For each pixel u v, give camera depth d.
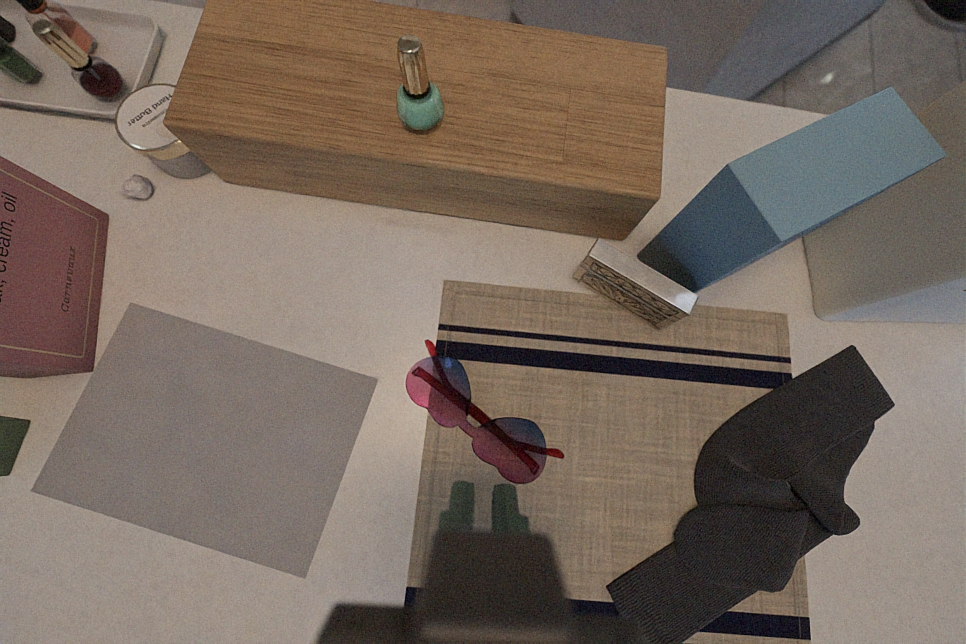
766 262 0.434
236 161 0.376
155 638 0.334
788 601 0.363
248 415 0.374
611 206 0.365
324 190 0.407
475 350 0.397
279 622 0.340
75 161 0.419
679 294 0.352
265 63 0.352
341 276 0.407
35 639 0.329
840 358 0.411
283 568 0.349
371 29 0.365
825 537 0.374
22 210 0.327
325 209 0.422
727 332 0.414
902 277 0.337
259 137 0.338
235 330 0.391
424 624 0.079
